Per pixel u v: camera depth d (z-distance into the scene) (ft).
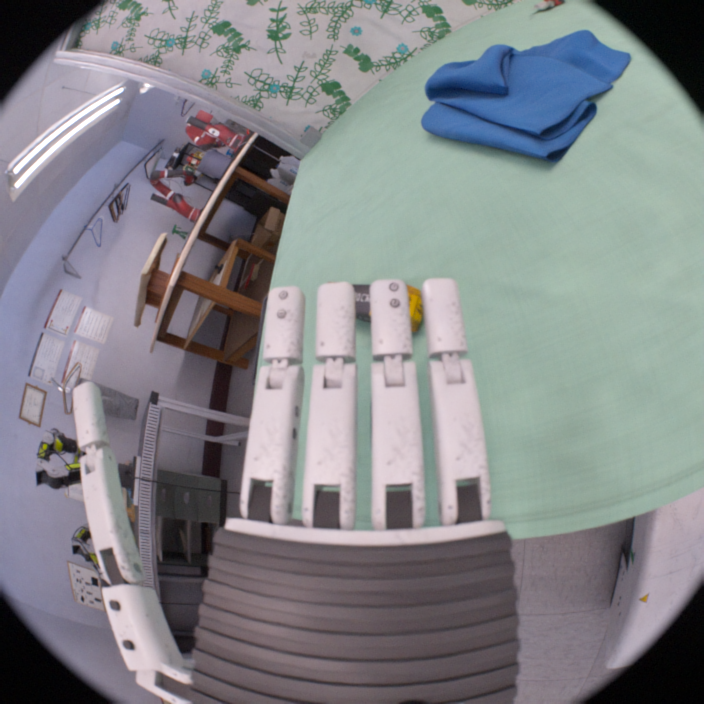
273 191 6.572
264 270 6.841
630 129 0.210
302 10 0.795
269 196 6.646
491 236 0.470
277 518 0.228
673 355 0.180
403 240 0.666
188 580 4.273
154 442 2.632
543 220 0.386
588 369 0.286
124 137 7.120
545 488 0.283
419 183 0.686
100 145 5.713
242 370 8.098
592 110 0.276
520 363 0.373
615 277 0.271
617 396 0.242
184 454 6.964
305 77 1.333
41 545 2.502
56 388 4.635
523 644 1.122
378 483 0.236
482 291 0.460
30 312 4.267
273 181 7.911
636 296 0.239
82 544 1.970
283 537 0.188
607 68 0.186
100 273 6.342
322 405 0.284
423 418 0.479
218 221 10.262
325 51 1.138
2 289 3.341
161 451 6.499
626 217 0.253
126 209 7.306
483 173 0.517
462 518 0.206
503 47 0.423
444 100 0.633
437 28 0.889
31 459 3.391
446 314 0.310
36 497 3.086
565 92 0.300
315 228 1.120
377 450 0.254
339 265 0.864
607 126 0.258
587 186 0.314
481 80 0.471
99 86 2.990
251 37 0.949
